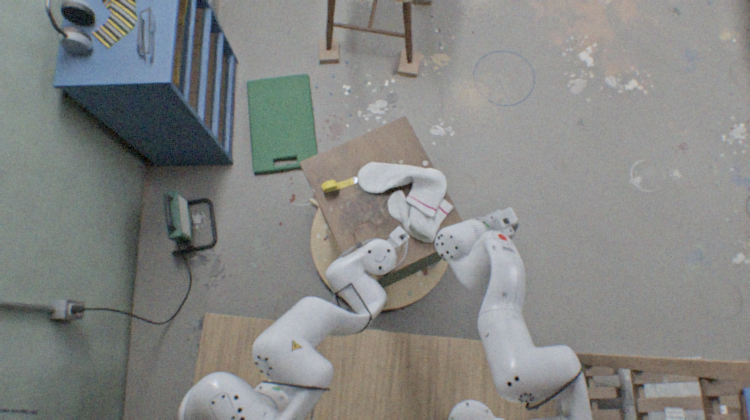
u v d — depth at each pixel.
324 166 1.543
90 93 1.569
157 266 2.111
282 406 1.271
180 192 2.193
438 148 2.244
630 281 2.093
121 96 1.594
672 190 2.194
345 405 1.380
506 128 2.269
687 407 1.444
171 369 2.006
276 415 0.840
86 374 1.717
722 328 2.044
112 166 1.934
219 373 0.858
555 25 2.404
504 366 0.836
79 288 1.693
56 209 1.580
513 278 0.943
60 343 1.580
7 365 1.346
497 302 0.927
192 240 2.039
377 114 2.287
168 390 1.985
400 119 1.583
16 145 1.407
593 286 2.088
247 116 2.285
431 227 1.478
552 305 2.069
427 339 1.425
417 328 2.046
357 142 1.563
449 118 2.281
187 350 2.024
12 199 1.385
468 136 2.259
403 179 1.485
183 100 1.642
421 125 2.273
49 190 1.548
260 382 1.395
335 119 2.281
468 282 1.046
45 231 1.523
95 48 1.520
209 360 1.410
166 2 1.561
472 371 1.402
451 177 2.210
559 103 2.300
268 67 2.348
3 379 1.329
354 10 2.426
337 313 0.966
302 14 2.421
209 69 2.065
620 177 2.209
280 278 2.098
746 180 2.204
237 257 2.121
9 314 1.360
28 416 1.421
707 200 2.182
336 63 2.353
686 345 2.027
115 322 1.922
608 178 2.208
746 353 2.018
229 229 2.151
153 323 1.915
